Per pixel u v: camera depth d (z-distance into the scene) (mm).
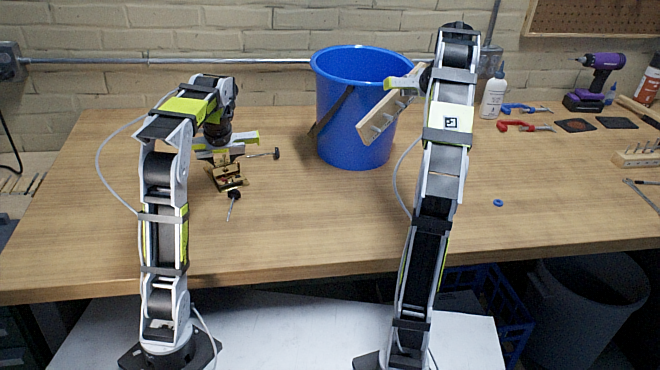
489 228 1094
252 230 1031
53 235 976
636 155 1360
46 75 1364
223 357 923
